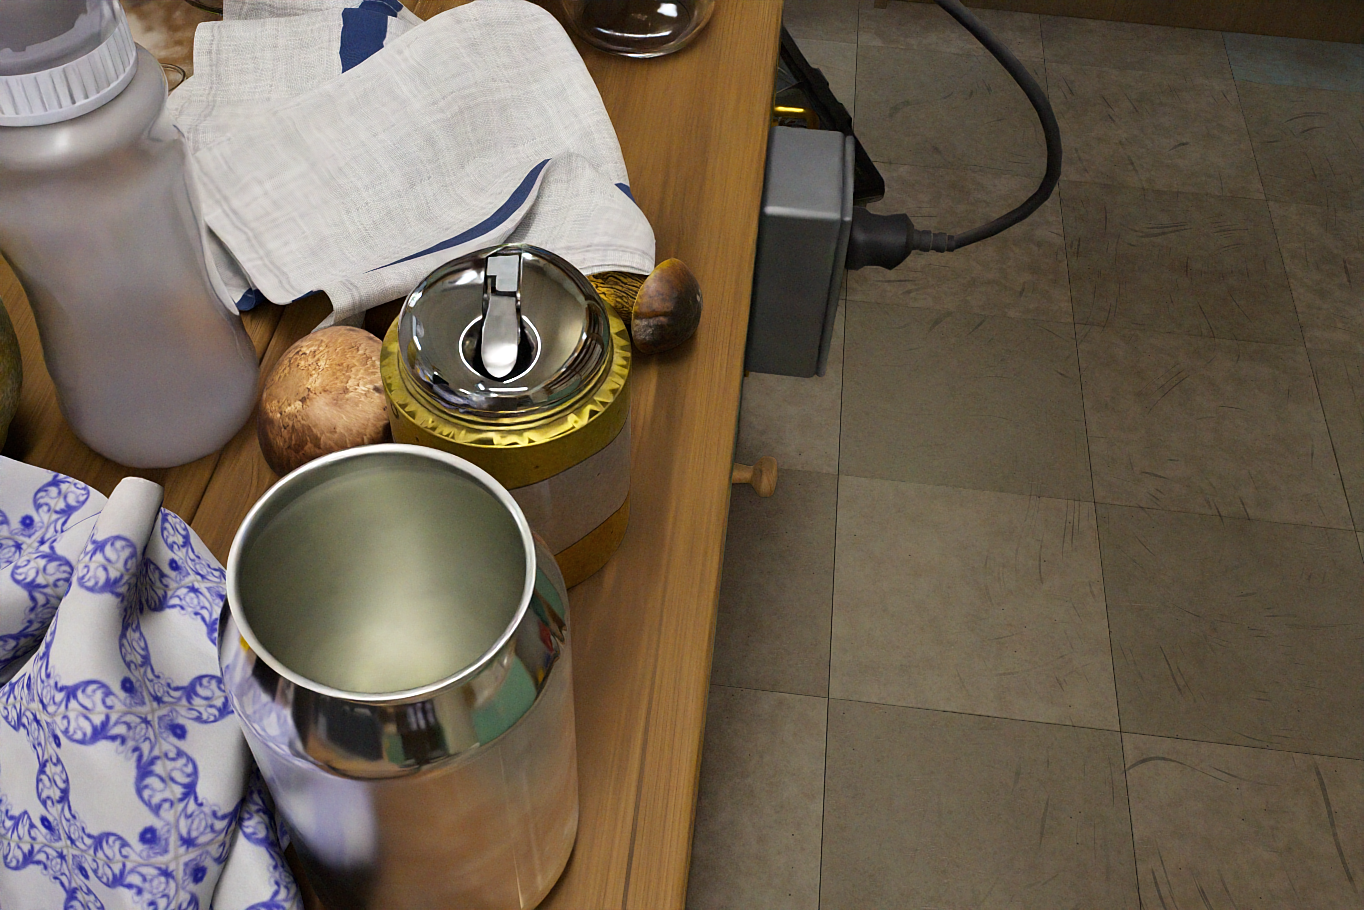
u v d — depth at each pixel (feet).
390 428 1.250
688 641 1.206
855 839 4.281
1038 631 4.815
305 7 1.755
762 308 2.325
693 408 1.387
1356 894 4.226
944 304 5.897
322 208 1.479
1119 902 4.180
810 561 4.976
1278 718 4.623
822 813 4.335
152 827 0.859
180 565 0.999
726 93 1.744
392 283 1.340
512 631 0.765
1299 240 6.265
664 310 1.362
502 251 1.120
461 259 1.112
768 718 4.550
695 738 1.146
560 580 0.848
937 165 6.527
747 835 4.277
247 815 0.923
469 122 1.580
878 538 5.056
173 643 0.946
